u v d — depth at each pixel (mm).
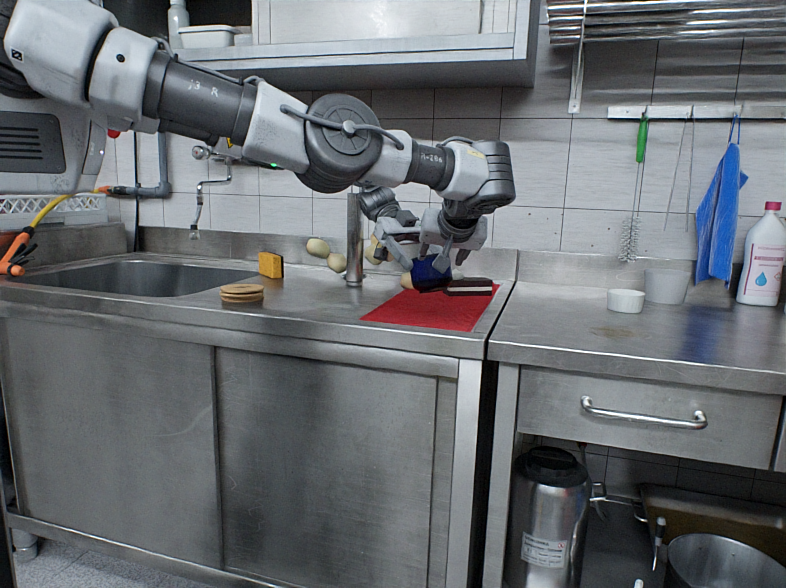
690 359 902
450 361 1024
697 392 925
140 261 1837
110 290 1794
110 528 1400
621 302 1233
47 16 490
